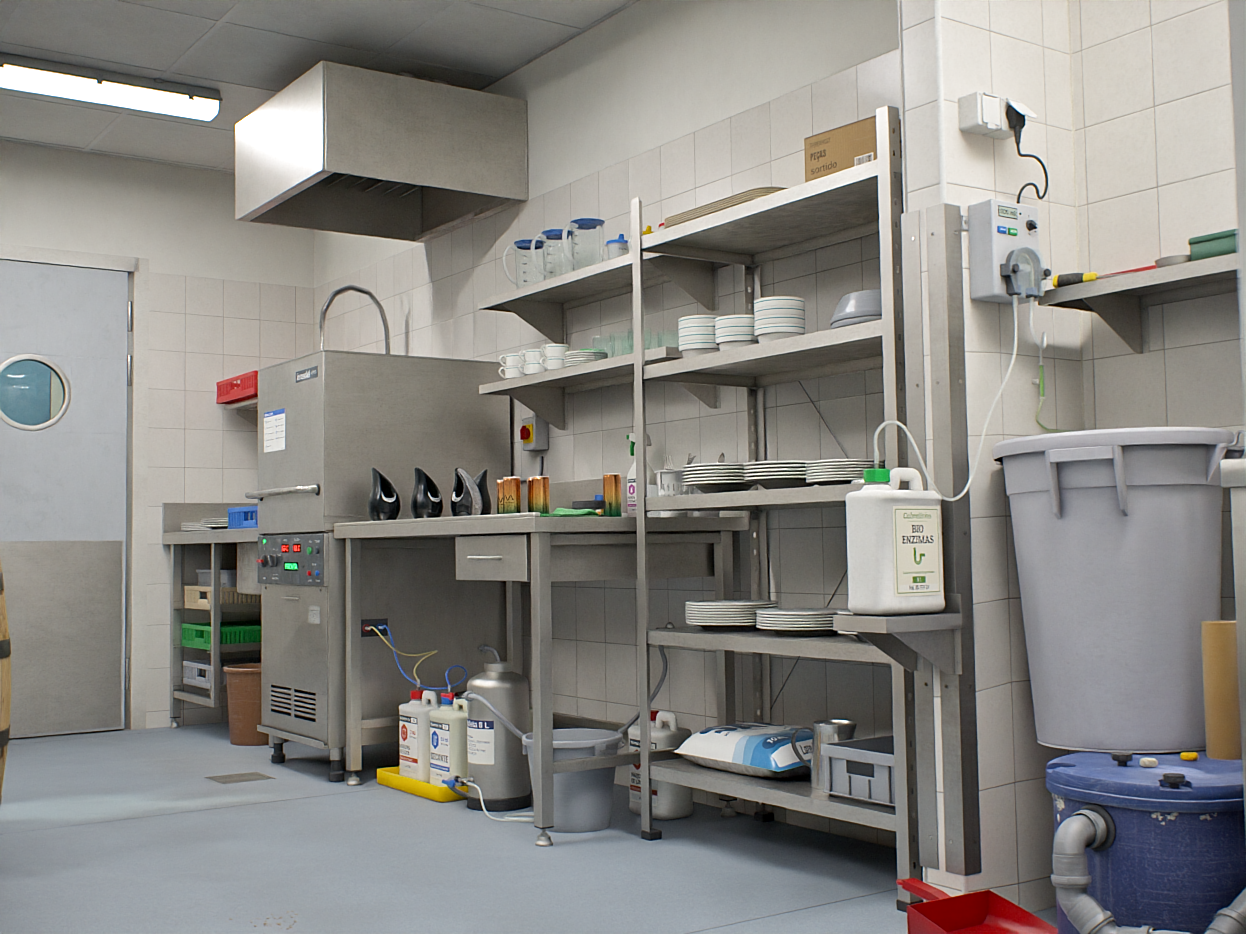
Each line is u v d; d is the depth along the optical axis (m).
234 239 6.689
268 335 6.756
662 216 4.519
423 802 4.366
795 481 3.496
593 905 3.080
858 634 3.196
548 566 3.753
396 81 4.929
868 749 3.349
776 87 4.071
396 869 3.456
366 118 4.854
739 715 4.140
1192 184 2.958
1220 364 2.895
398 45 5.035
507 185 5.162
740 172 4.199
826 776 3.257
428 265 5.884
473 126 5.095
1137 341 3.036
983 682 2.924
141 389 6.390
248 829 3.983
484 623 5.102
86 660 6.184
